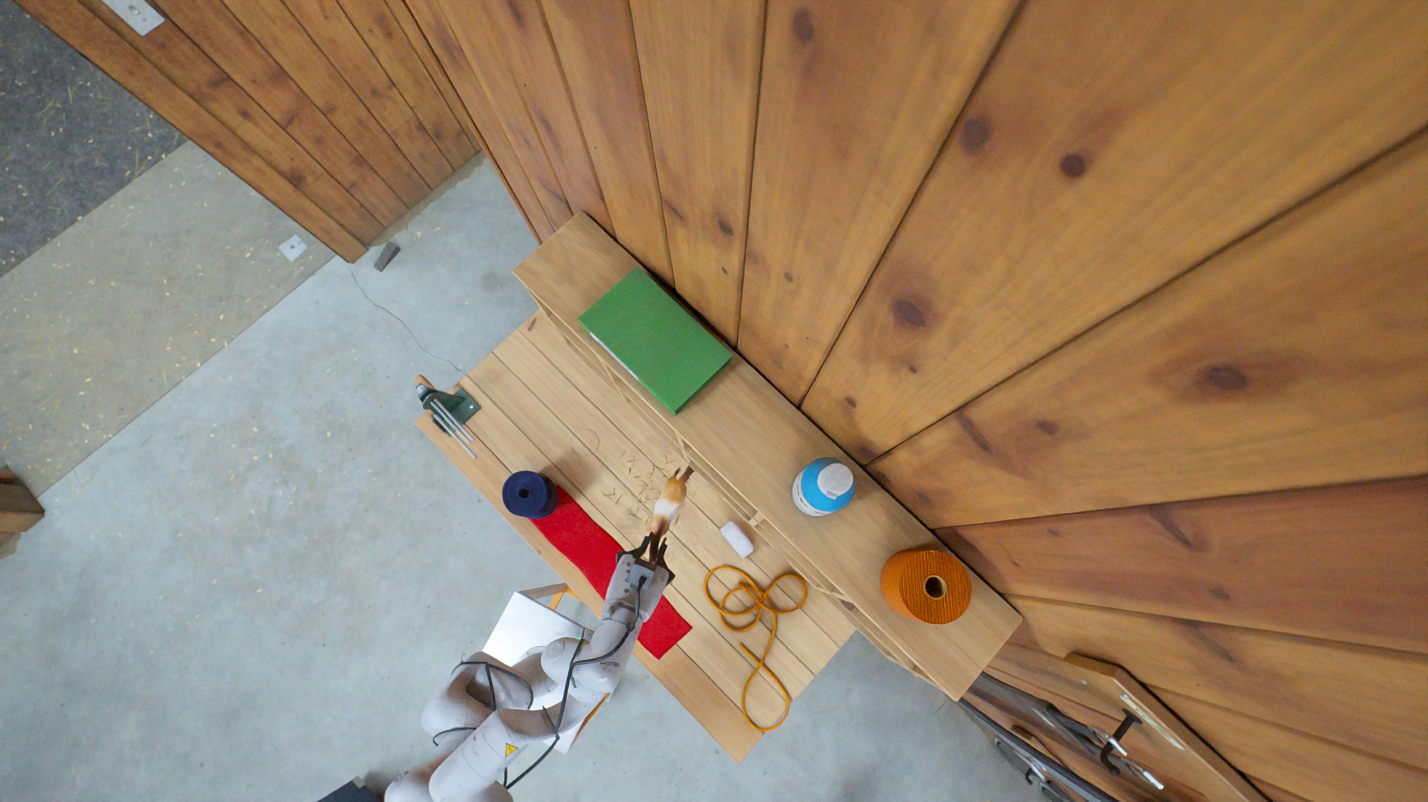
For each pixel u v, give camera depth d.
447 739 1.267
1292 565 0.380
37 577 2.418
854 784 2.296
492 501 1.642
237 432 2.557
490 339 2.663
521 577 2.444
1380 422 0.269
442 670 2.363
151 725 2.306
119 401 2.579
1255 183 0.234
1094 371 0.380
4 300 2.671
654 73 0.509
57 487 2.496
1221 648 0.523
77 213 2.767
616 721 2.332
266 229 2.764
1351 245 0.226
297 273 2.719
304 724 2.314
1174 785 0.964
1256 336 0.281
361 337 2.657
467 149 2.784
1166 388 0.346
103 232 2.748
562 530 1.627
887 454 0.803
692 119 0.519
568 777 2.287
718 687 1.549
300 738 2.303
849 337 0.614
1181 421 0.357
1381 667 0.390
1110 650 0.724
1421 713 0.395
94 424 2.556
